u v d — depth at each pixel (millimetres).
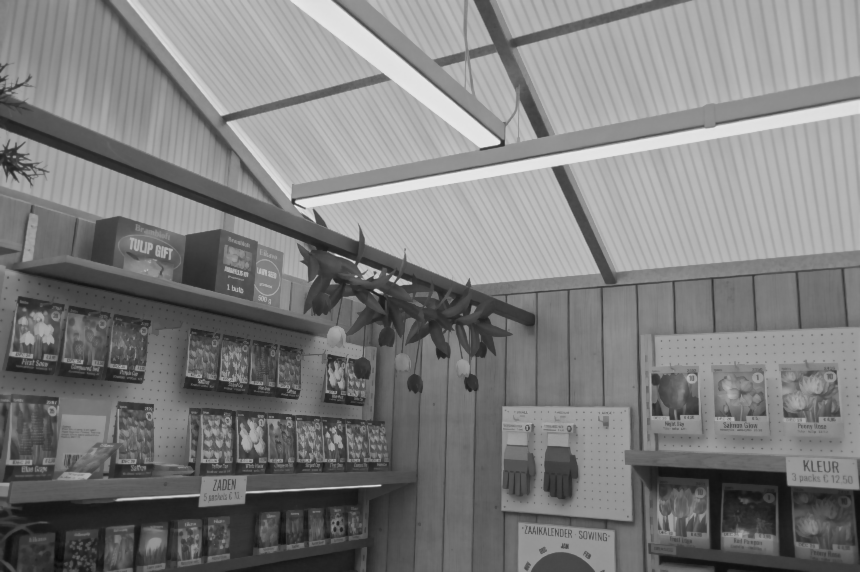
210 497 1942
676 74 1922
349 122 2357
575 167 2263
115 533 1940
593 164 2235
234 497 2012
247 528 2368
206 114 2423
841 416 2092
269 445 2302
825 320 2241
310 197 2287
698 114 1719
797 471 1968
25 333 1731
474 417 2762
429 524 2769
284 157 2571
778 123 1660
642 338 2450
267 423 2320
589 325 2605
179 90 2358
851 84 1570
